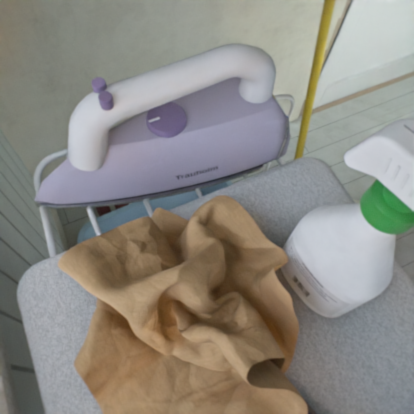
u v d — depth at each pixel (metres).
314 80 1.009
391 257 0.288
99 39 0.870
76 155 0.379
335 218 0.292
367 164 0.233
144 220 0.362
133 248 0.340
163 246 0.363
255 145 0.434
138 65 0.981
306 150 1.515
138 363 0.347
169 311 0.358
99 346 0.320
